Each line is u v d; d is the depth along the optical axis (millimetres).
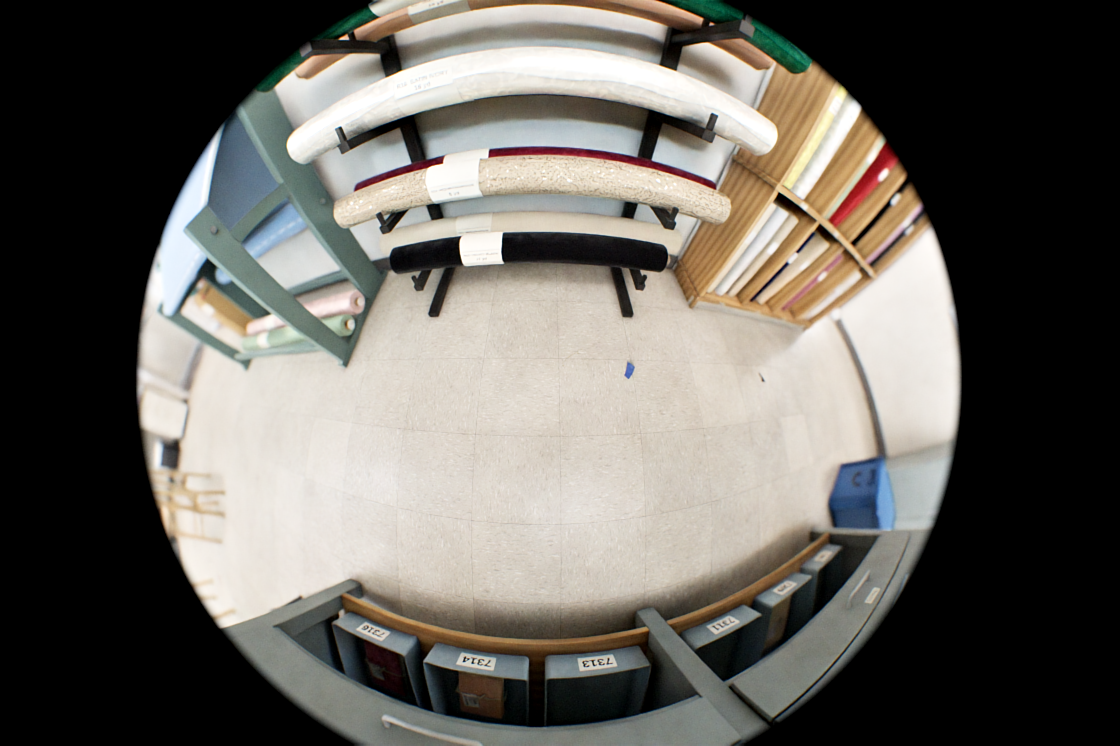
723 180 560
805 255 577
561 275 1049
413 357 849
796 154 210
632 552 588
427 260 702
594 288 1020
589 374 840
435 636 351
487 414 768
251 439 607
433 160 481
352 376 805
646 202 500
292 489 563
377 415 744
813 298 763
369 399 768
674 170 503
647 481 687
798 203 340
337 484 615
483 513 635
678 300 1025
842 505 464
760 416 782
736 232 592
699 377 851
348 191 571
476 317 933
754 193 440
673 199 467
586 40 194
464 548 582
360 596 428
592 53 160
